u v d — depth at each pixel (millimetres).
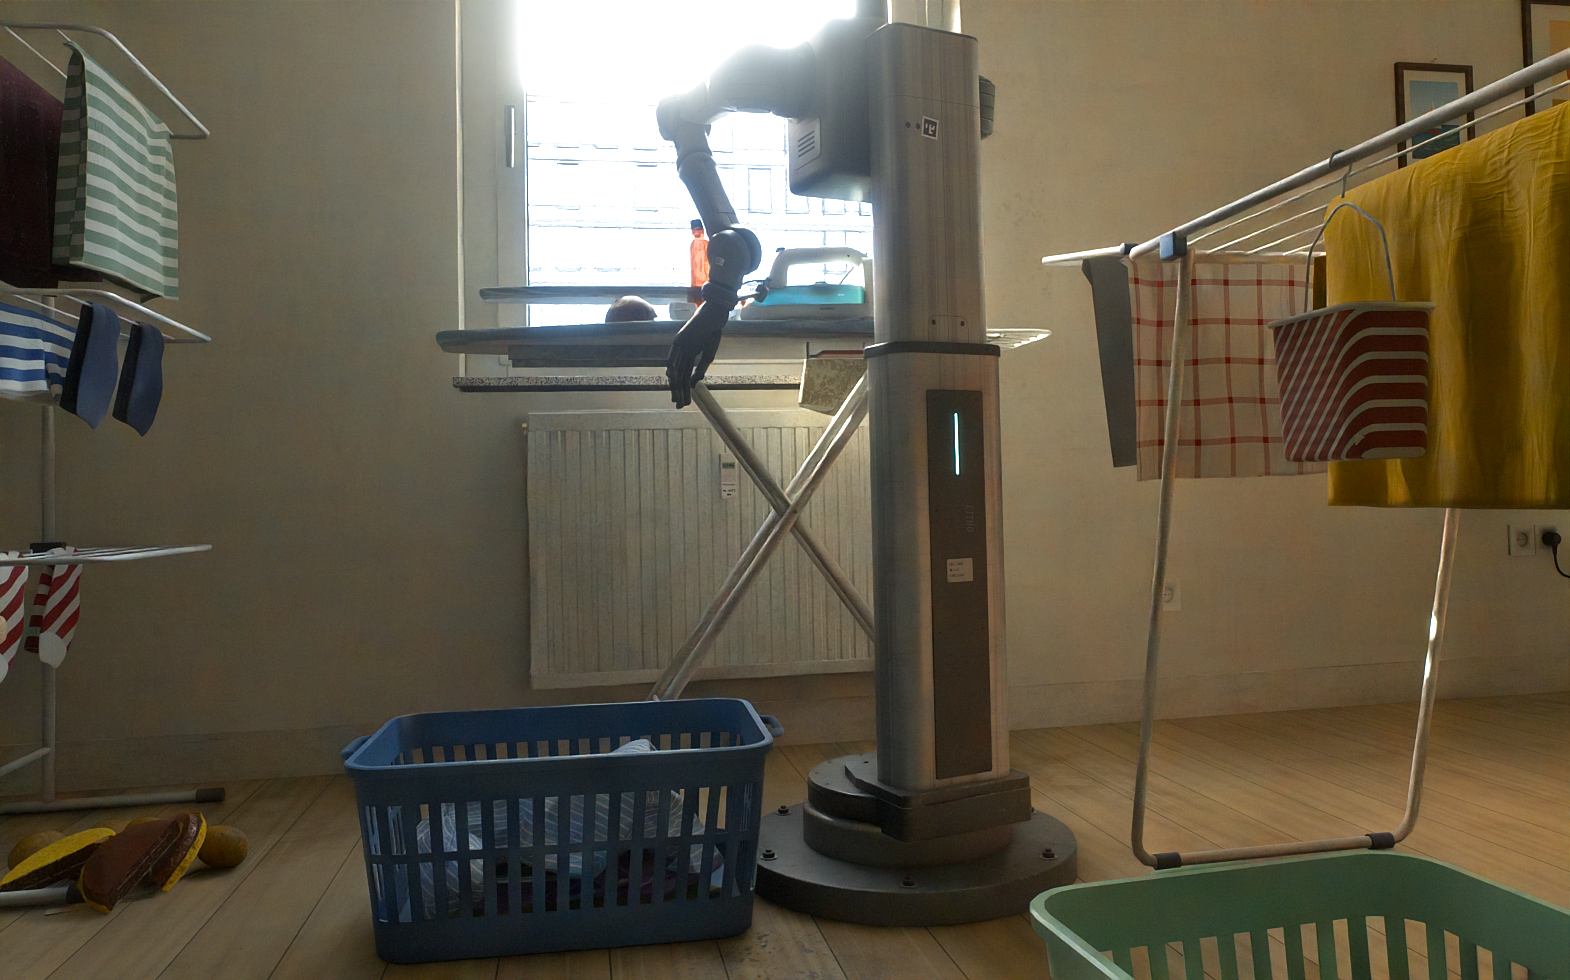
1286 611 3040
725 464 2642
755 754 1543
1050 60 2973
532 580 2582
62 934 1632
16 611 1932
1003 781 1712
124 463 2530
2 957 1554
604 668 2599
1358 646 3076
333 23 2646
